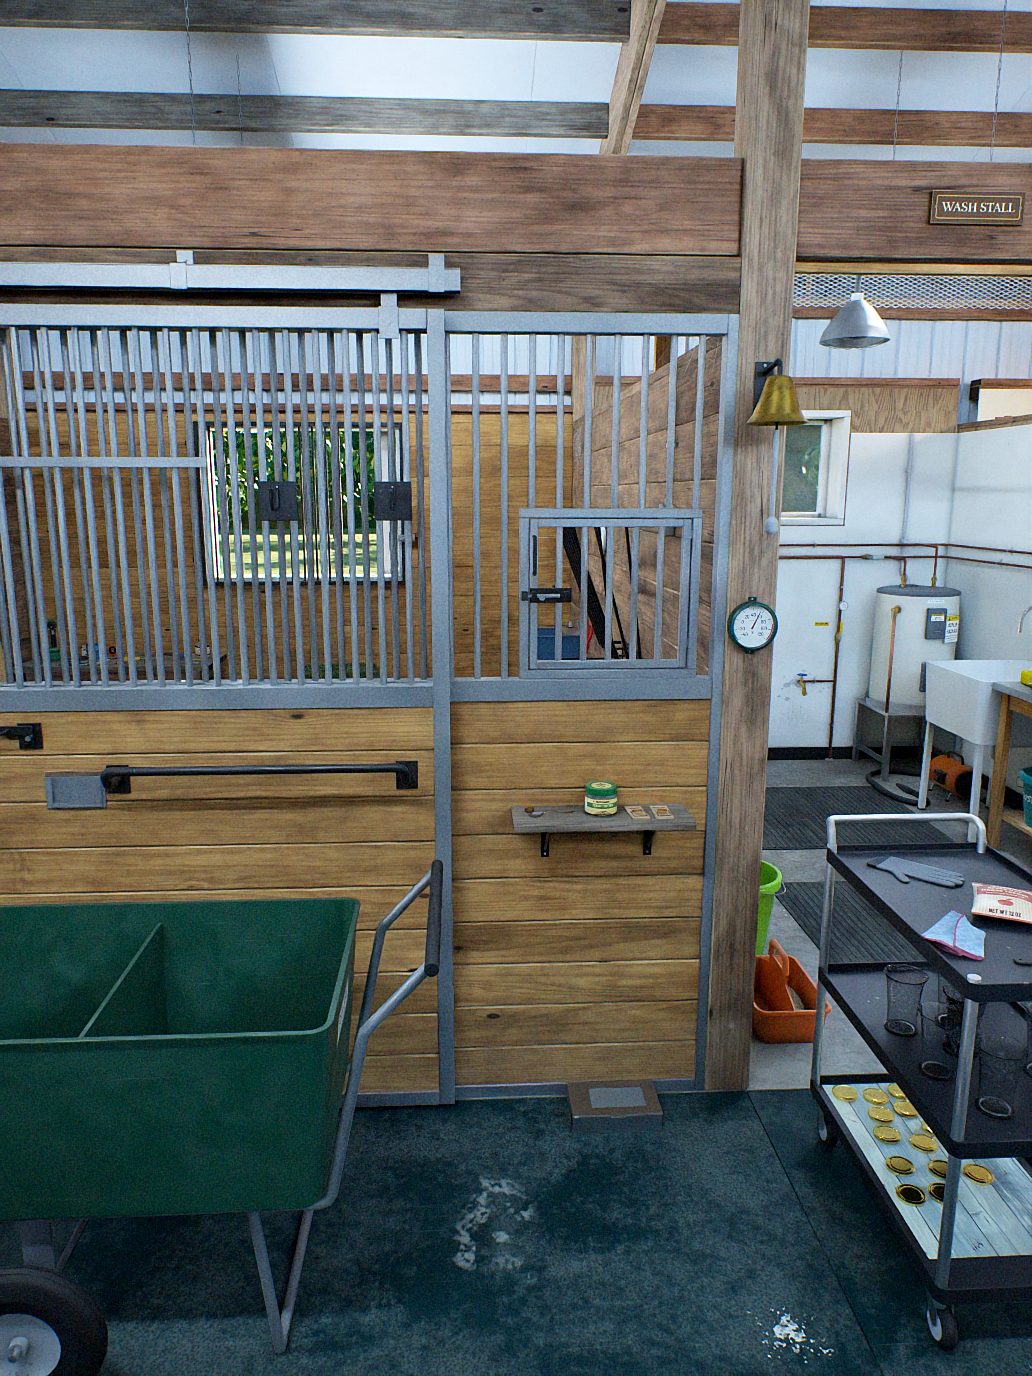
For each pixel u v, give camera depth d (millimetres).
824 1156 2667
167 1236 2378
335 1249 2338
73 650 2531
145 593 2583
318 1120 1902
